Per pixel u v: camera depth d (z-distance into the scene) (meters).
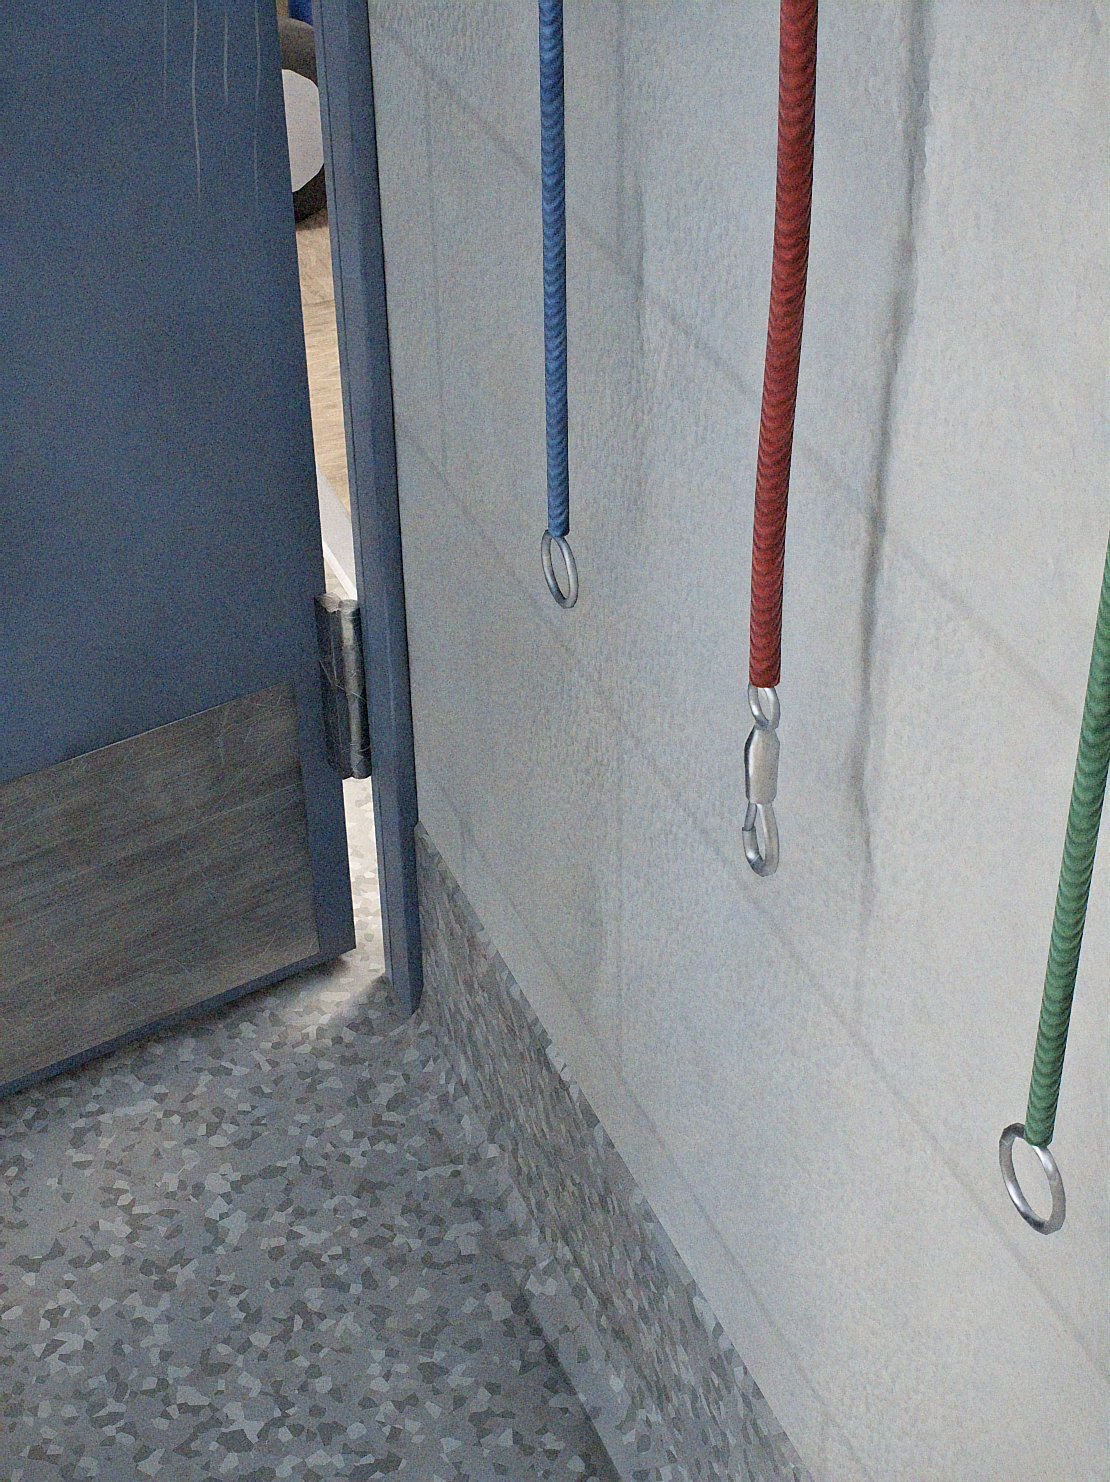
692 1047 1.020
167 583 1.270
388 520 1.241
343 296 1.200
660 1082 1.072
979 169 0.636
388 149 1.110
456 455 1.128
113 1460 1.207
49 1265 1.306
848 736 0.798
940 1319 0.845
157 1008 1.419
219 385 1.226
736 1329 1.057
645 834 1.010
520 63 0.928
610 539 0.963
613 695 1.005
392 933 1.439
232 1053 1.432
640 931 1.047
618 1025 1.109
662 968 1.031
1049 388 0.630
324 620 1.326
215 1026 1.450
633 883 1.040
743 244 0.781
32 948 1.344
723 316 0.809
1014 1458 0.816
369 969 1.488
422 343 1.135
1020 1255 0.773
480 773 1.221
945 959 0.771
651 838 1.004
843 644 0.784
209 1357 1.256
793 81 0.647
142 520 1.242
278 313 1.223
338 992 1.472
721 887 0.942
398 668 1.296
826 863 0.840
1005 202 0.628
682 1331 1.118
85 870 1.337
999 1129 0.764
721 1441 1.103
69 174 1.123
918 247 0.676
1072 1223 0.733
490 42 0.953
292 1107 1.396
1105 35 0.570
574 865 1.112
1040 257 0.619
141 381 1.200
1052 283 0.616
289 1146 1.371
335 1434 1.216
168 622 1.283
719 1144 1.018
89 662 1.269
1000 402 0.655
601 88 0.860
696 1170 1.055
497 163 0.979
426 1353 1.255
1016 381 0.644
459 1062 1.389
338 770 1.386
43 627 1.242
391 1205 1.335
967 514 0.687
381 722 1.337
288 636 1.332
